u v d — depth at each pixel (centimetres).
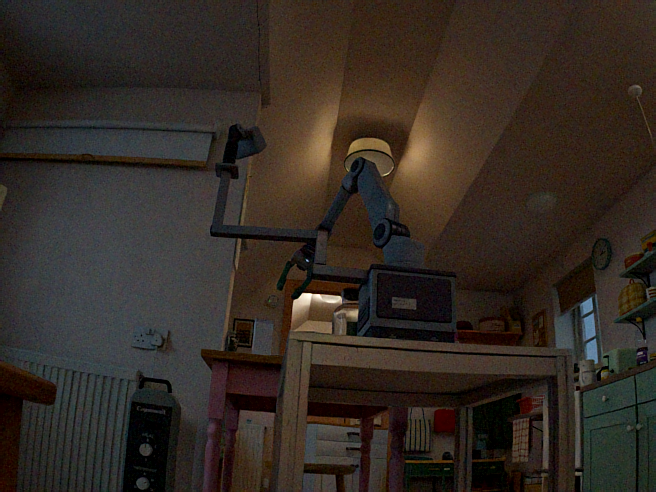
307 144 317.8
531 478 333.3
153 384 182.7
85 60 219.5
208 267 204.7
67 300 191.8
